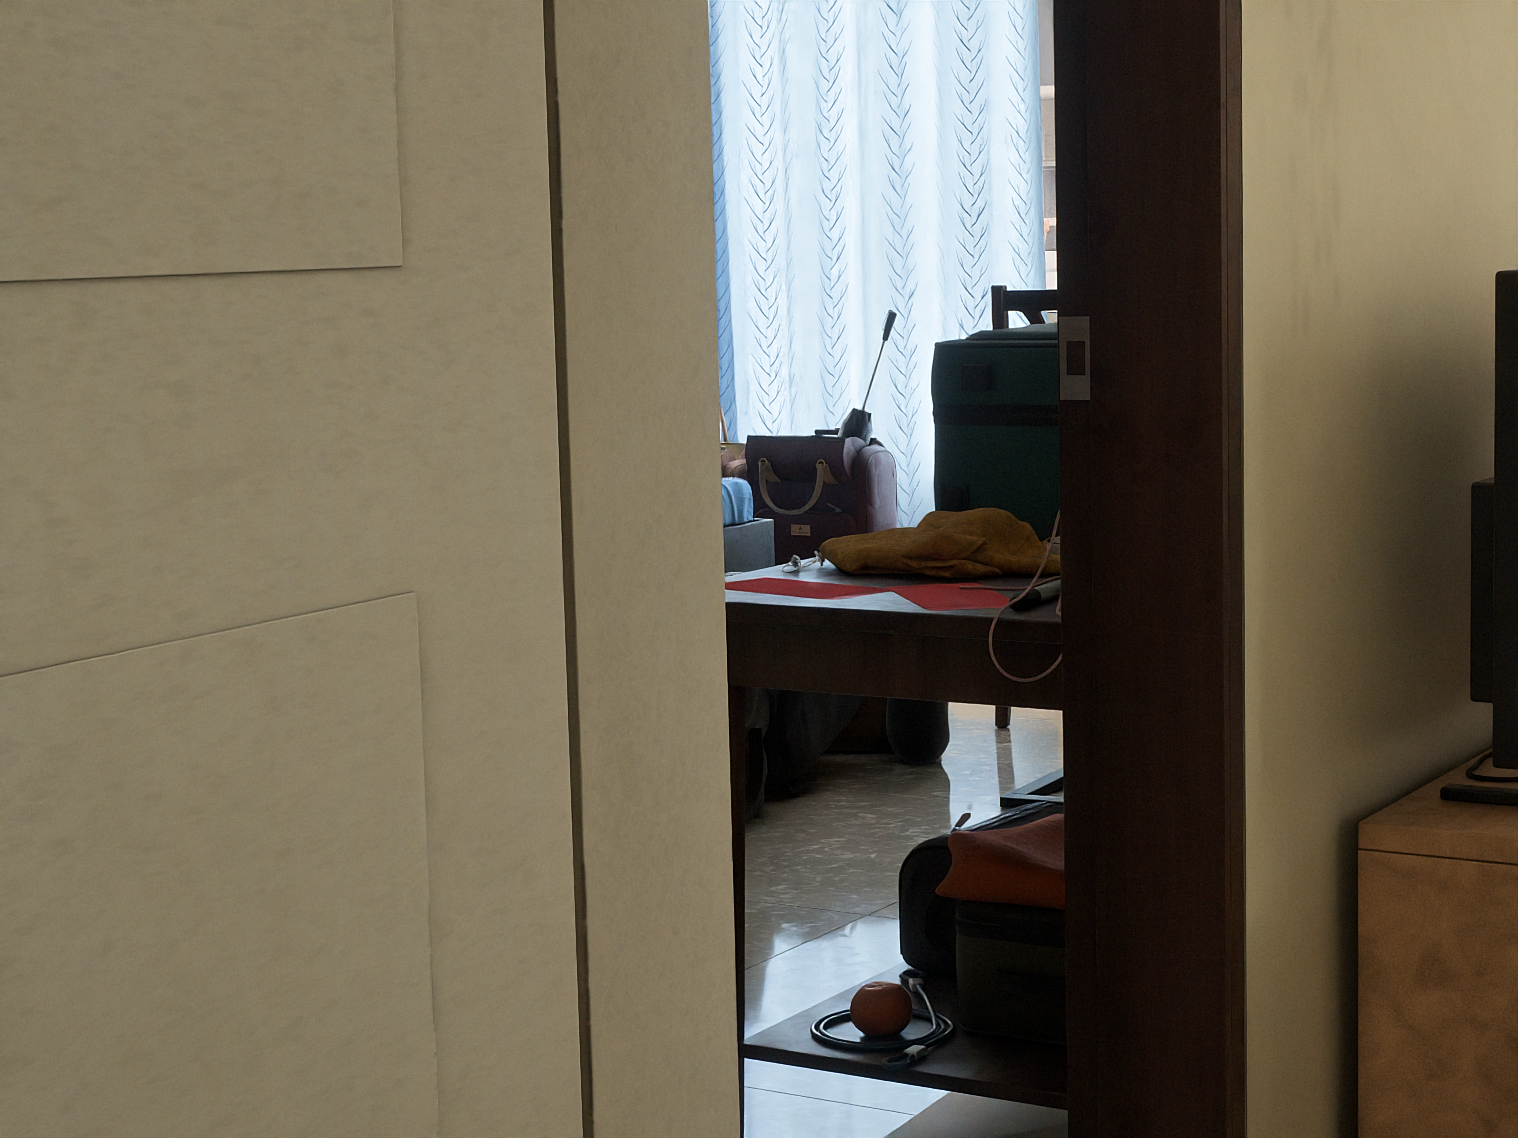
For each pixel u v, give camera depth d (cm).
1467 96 266.3
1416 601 259.9
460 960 105.9
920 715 557.5
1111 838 228.0
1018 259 682.9
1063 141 224.2
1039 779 530.2
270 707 95.4
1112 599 225.4
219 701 93.1
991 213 681.5
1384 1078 244.5
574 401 115.1
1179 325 219.4
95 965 88.5
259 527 94.8
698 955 125.0
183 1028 92.2
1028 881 276.7
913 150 692.6
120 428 88.7
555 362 114.8
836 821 507.9
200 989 92.9
